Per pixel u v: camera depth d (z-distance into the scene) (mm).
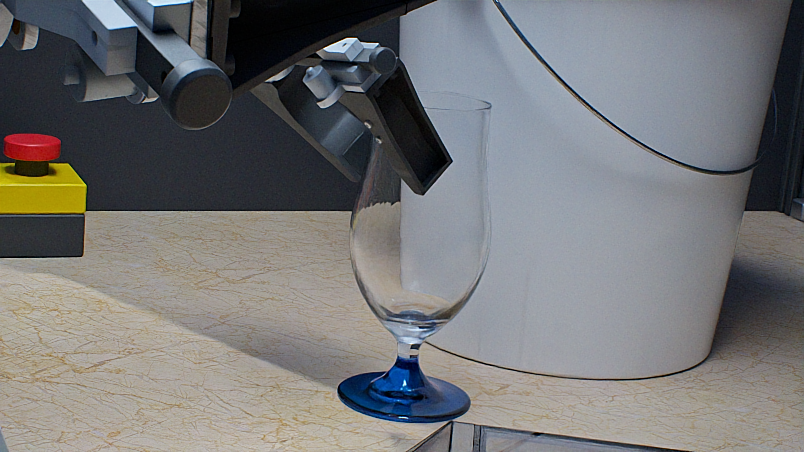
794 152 1494
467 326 992
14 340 952
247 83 328
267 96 889
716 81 941
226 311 1049
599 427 903
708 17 922
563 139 935
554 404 933
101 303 1040
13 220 1115
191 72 292
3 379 887
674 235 965
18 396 864
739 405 962
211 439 831
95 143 1260
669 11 912
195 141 1290
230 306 1061
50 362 921
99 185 1270
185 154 1290
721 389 988
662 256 966
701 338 1019
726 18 928
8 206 1111
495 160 954
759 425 930
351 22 359
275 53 340
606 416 922
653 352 989
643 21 911
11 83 1223
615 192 943
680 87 930
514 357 982
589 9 910
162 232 1230
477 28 940
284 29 351
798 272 1297
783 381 1015
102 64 310
